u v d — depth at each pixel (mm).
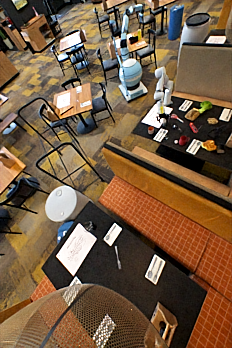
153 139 1925
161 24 4435
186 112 1996
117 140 3012
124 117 3270
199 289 1155
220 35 2599
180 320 1103
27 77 5543
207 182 1793
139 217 1801
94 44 5420
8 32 6520
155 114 2117
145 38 4681
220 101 2301
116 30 5450
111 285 1309
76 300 354
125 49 2836
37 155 3403
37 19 5713
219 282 1359
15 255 2416
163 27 4674
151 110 2173
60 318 295
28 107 4505
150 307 1178
